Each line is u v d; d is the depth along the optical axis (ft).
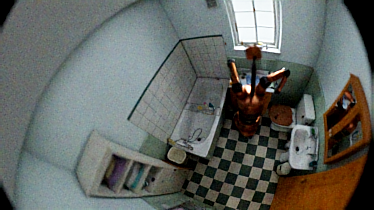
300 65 3.524
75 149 2.554
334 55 1.280
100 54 2.904
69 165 2.321
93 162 2.261
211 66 6.841
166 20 4.877
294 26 2.454
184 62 6.687
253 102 4.038
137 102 4.426
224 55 5.715
